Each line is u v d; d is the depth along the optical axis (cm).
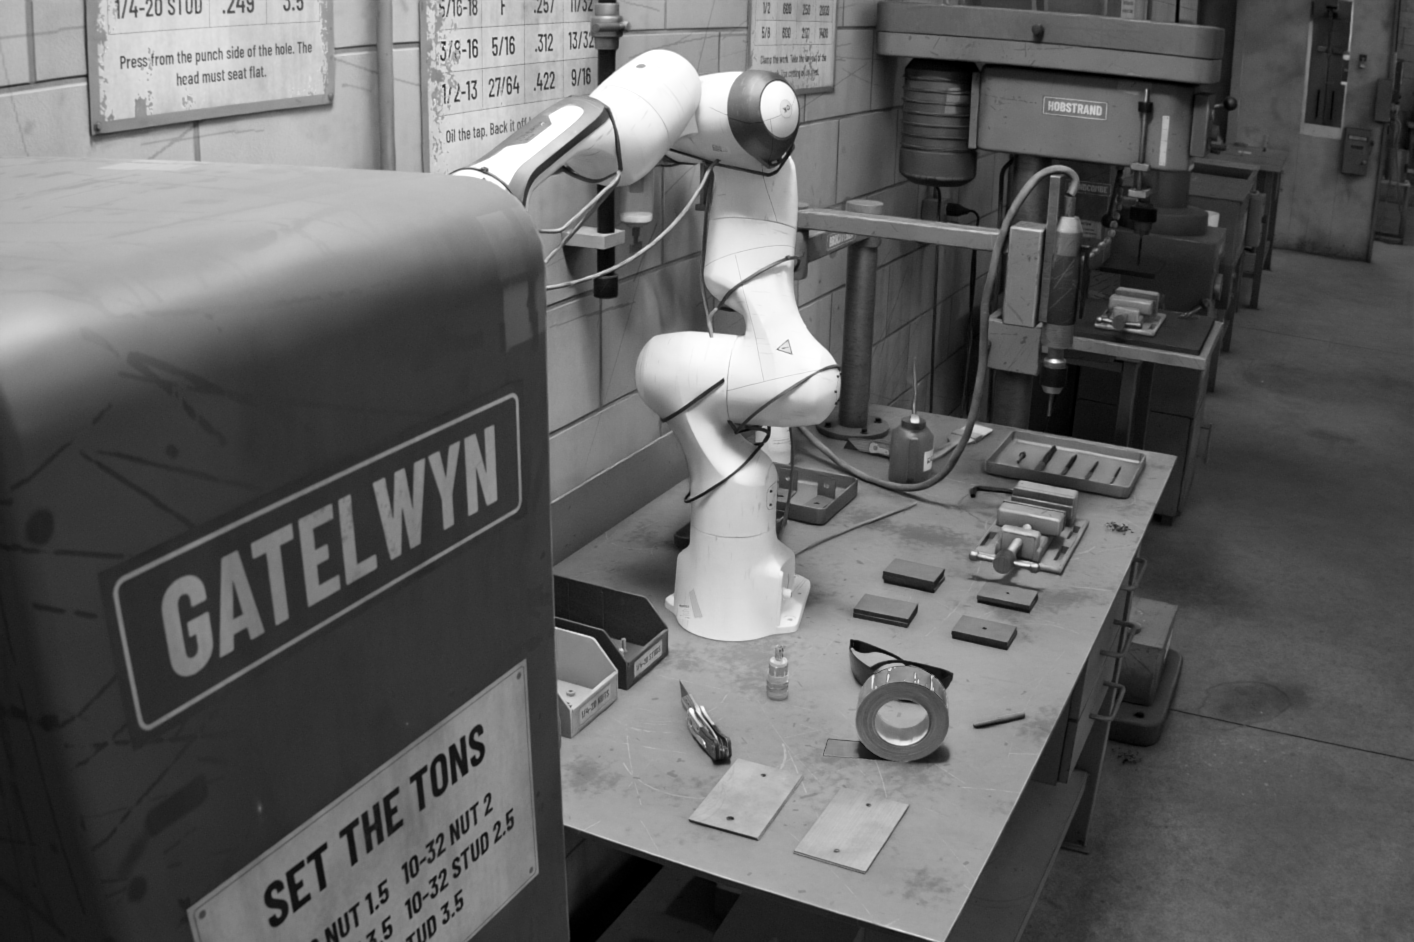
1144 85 265.4
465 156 167.1
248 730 34.0
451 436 40.3
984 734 147.2
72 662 28.0
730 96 147.3
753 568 166.3
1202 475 481.6
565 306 197.4
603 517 198.6
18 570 26.6
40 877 31.2
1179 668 327.3
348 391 35.6
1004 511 195.2
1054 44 266.8
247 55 128.8
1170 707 320.4
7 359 25.8
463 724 43.7
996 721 149.0
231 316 31.4
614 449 219.5
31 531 26.4
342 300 34.8
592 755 141.9
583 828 129.1
